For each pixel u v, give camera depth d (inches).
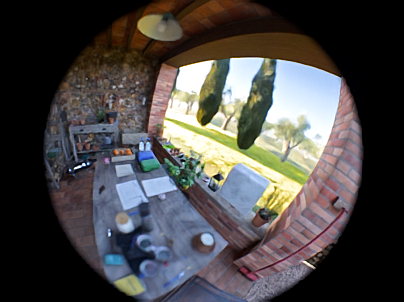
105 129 65.23
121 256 11.82
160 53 71.09
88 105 56.71
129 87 77.70
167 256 16.66
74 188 36.11
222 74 266.35
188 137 196.77
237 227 42.27
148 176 39.79
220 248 21.72
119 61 56.40
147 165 41.44
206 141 202.87
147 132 102.61
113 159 37.68
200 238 20.73
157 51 66.88
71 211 24.57
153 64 79.54
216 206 50.82
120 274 8.39
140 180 36.19
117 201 24.36
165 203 31.26
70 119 46.69
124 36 34.88
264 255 25.56
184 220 27.75
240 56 40.49
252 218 42.79
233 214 43.40
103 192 24.19
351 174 9.07
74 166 40.89
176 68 84.91
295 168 243.63
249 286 22.61
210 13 21.03
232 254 40.35
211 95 285.68
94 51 33.48
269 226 37.80
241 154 194.68
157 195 33.05
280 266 19.67
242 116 194.93
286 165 234.59
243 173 39.88
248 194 36.38
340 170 11.78
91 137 70.48
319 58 13.11
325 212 13.68
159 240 19.82
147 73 81.76
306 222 17.40
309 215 17.14
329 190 13.81
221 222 49.24
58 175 29.72
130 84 76.53
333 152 15.89
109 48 41.35
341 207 9.72
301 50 16.03
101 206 20.03
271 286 20.04
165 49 63.09
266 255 24.91
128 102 84.64
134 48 56.54
